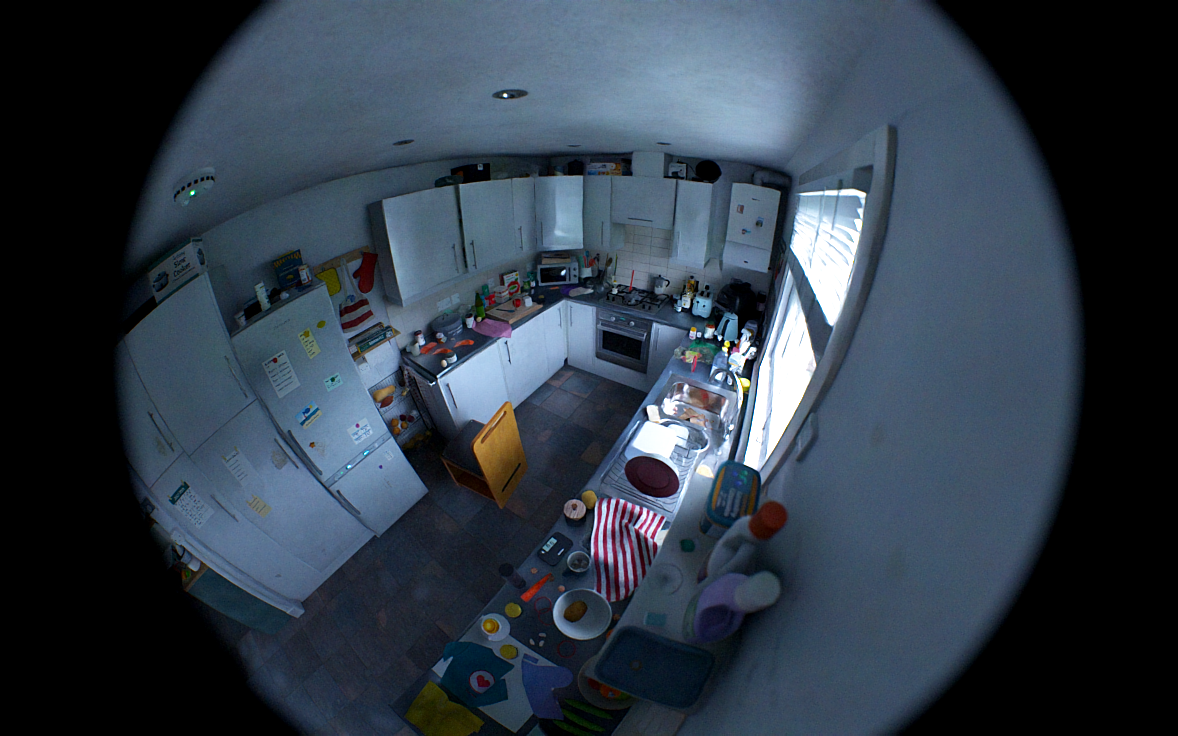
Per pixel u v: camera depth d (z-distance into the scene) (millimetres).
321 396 1086
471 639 609
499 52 341
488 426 1676
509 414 1898
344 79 232
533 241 2763
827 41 161
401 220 1529
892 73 130
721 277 2584
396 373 2137
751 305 2289
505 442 1898
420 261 1775
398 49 222
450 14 179
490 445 1722
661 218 2418
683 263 2529
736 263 2273
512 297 2976
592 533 993
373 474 1454
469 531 1764
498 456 1831
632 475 1166
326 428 1128
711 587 336
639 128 1199
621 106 807
